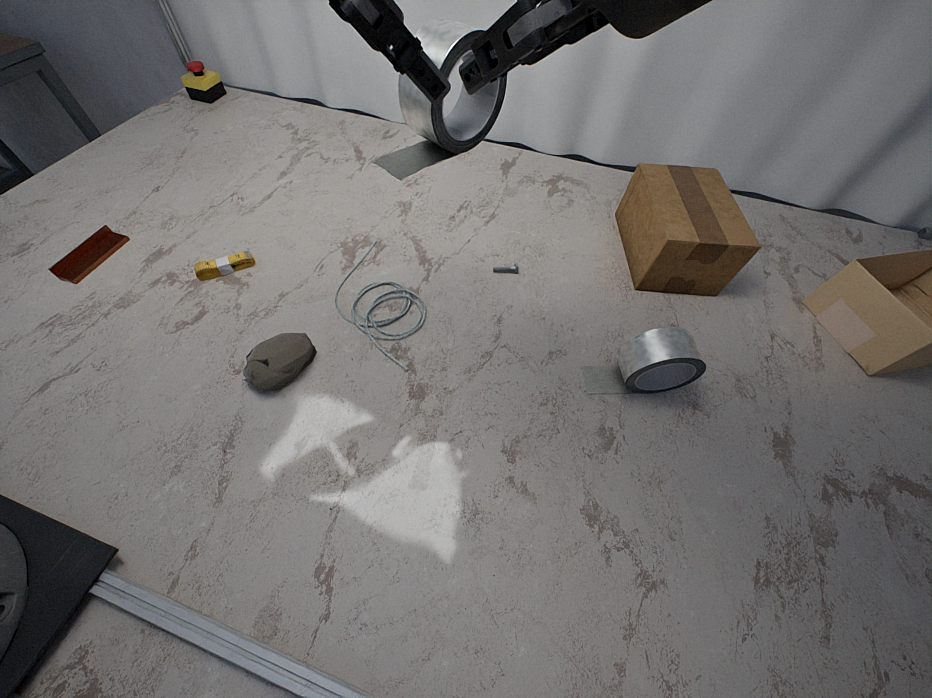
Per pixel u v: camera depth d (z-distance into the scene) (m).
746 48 0.697
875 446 0.542
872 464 0.527
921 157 0.740
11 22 1.435
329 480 0.492
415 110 0.364
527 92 0.879
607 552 0.456
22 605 0.384
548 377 0.589
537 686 0.385
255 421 0.533
